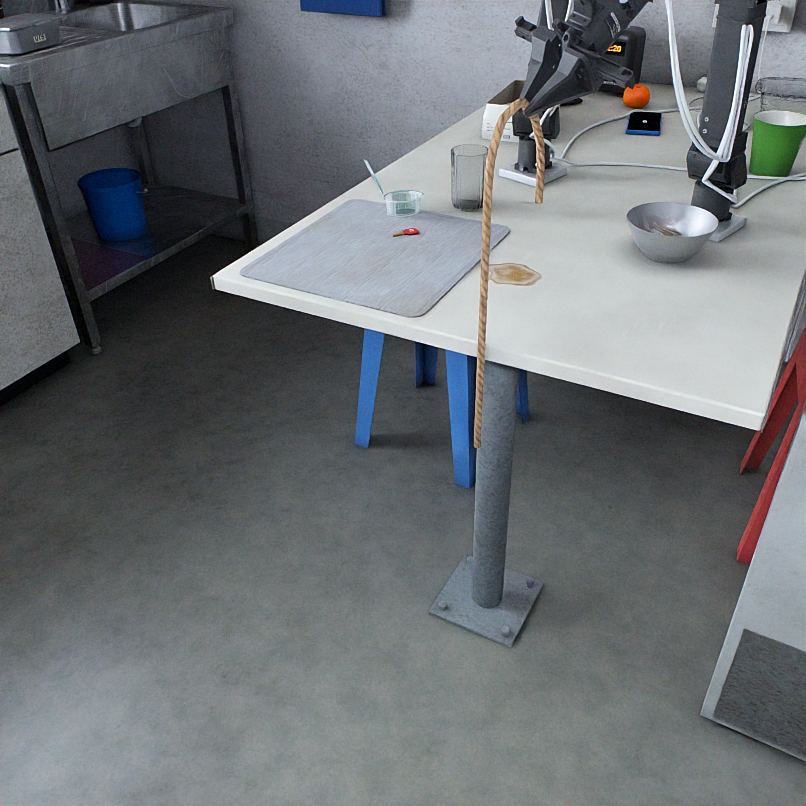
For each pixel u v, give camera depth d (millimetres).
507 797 1276
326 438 2056
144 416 2154
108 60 2159
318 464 1971
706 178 1210
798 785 1281
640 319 1058
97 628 1571
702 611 1572
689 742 1346
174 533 1784
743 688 1289
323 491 1888
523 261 1210
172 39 2330
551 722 1382
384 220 1348
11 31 1977
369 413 1957
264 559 1713
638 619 1559
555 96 896
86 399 2226
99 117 2182
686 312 1070
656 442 2012
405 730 1376
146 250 2564
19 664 1506
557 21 872
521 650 1506
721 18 1089
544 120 1402
